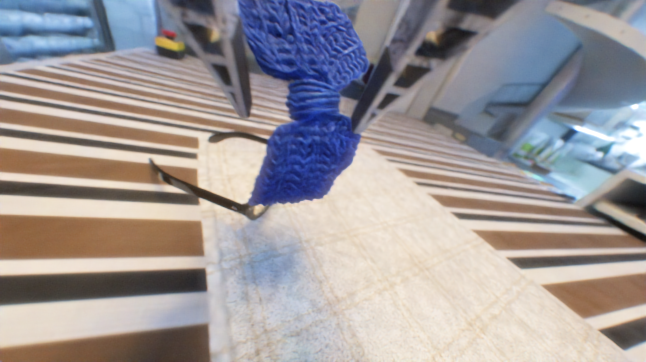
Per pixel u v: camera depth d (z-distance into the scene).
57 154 0.201
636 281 0.305
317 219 0.221
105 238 0.148
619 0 0.772
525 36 1.006
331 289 0.159
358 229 0.225
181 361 0.107
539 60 1.108
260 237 0.181
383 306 0.159
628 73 0.686
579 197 0.856
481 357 0.147
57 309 0.110
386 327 0.147
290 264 0.167
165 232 0.164
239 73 0.074
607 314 0.227
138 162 0.223
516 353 0.157
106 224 0.156
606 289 0.267
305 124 0.088
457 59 1.053
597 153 1.652
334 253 0.189
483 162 0.675
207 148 0.278
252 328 0.124
